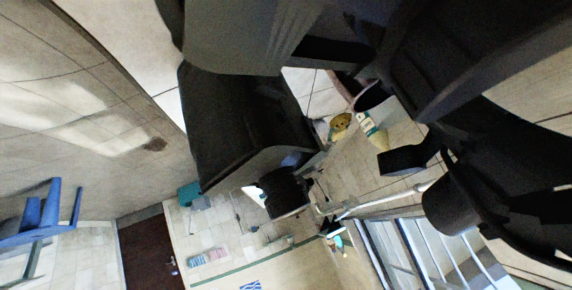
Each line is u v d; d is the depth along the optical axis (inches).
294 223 120.63
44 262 77.21
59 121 40.66
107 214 103.23
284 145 6.67
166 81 10.27
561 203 5.17
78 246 89.38
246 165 6.81
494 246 15.81
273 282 108.15
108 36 6.81
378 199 30.80
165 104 11.76
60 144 46.39
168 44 8.40
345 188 50.61
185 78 8.65
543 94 10.45
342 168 48.00
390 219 40.46
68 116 40.51
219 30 2.20
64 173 56.93
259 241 116.26
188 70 8.68
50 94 35.02
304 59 3.50
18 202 61.50
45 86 33.57
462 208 5.84
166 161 81.06
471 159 5.51
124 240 112.18
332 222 66.39
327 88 18.33
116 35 6.91
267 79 7.62
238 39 2.44
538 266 13.79
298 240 117.04
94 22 6.27
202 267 109.29
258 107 6.80
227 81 7.22
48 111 37.76
